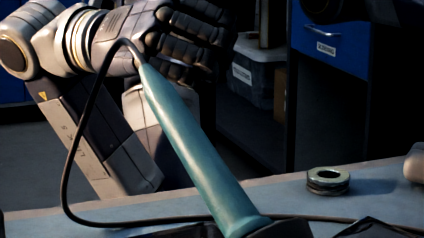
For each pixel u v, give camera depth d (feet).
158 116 1.357
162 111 1.347
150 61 1.993
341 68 6.054
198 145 1.294
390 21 3.693
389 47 5.628
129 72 2.047
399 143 5.923
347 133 7.350
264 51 9.824
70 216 1.876
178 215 2.082
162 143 2.771
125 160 2.555
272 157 8.268
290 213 2.098
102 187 2.603
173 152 2.750
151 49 2.018
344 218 2.029
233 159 10.094
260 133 9.055
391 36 5.608
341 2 3.870
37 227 1.990
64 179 1.772
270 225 1.136
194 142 1.298
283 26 10.316
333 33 5.981
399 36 5.636
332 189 2.205
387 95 5.746
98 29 2.188
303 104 7.067
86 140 2.482
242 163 9.952
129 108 2.868
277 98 9.412
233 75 10.627
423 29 3.550
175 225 2.020
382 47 5.604
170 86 1.381
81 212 2.090
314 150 7.259
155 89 1.371
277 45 10.199
